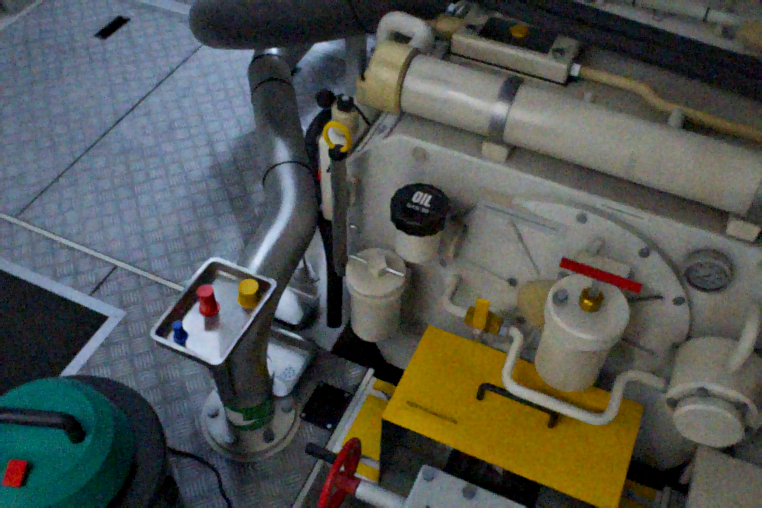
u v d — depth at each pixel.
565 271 1.165
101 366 1.530
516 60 1.221
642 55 1.196
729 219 1.034
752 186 0.960
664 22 1.362
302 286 1.650
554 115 1.028
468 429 1.186
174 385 1.506
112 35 2.311
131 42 2.287
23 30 2.322
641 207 1.059
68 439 0.998
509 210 1.129
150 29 2.336
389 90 1.089
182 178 1.898
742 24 1.259
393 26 1.259
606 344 1.030
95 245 1.744
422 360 1.268
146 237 1.765
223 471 1.389
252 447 1.399
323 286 1.682
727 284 1.043
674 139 0.990
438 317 1.429
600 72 1.205
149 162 1.935
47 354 1.544
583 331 1.021
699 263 1.039
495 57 1.234
